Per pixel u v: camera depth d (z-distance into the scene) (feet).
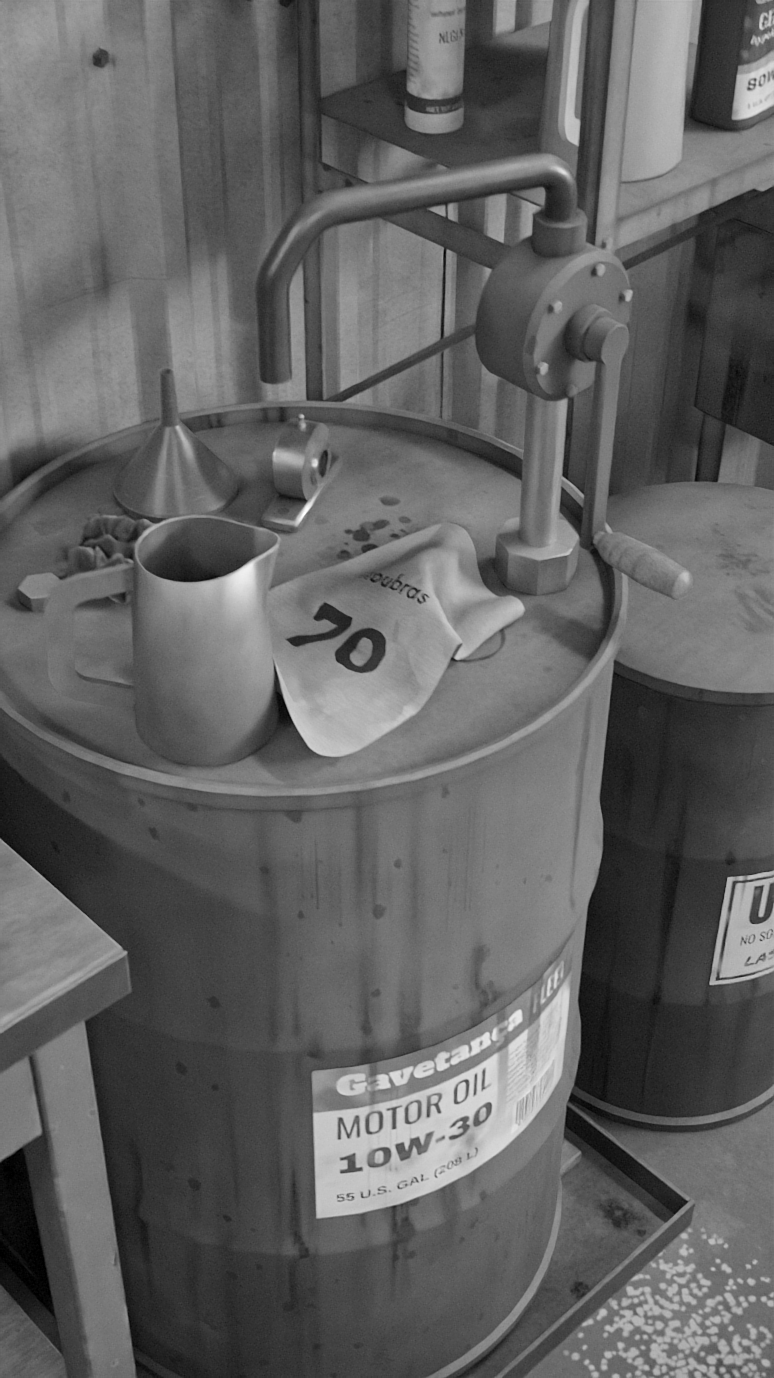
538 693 4.841
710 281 7.487
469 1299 6.166
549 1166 6.268
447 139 5.632
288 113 6.070
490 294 4.642
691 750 6.092
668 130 5.344
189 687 4.450
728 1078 7.165
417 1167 5.525
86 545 5.269
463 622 4.989
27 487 5.509
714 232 8.010
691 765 6.131
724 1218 6.989
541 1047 5.655
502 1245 6.139
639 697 6.058
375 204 4.301
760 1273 6.803
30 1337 5.782
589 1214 6.984
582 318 4.631
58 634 4.451
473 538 5.406
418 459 5.748
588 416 8.002
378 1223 5.635
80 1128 4.447
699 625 6.070
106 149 5.625
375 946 4.857
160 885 4.745
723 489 6.767
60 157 5.521
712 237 8.026
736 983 6.802
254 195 6.134
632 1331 6.613
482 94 5.922
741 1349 6.557
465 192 4.385
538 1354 6.460
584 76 4.920
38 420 5.933
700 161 5.513
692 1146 7.249
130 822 4.638
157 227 5.801
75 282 5.781
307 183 5.991
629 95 5.223
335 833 4.570
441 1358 6.283
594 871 5.545
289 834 4.557
